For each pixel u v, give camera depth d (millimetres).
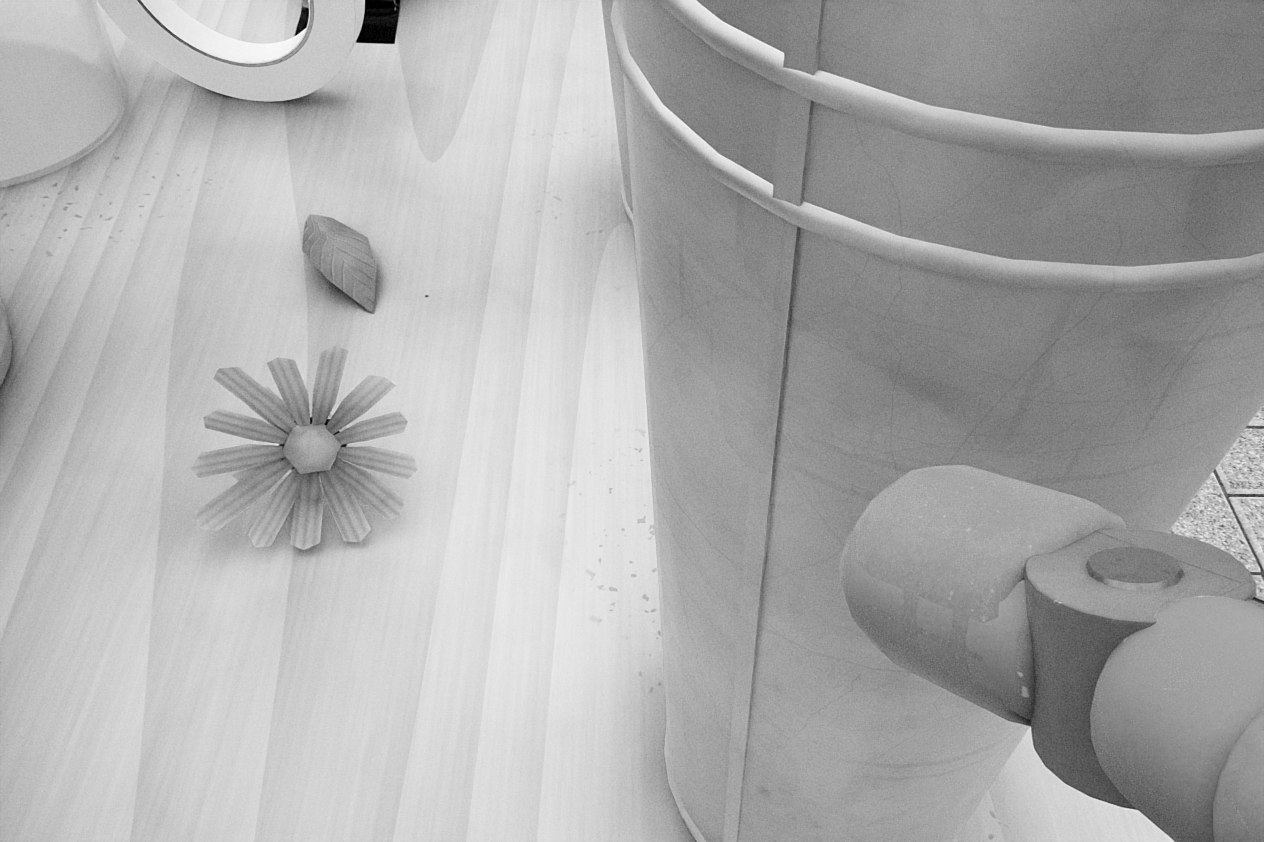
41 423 432
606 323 482
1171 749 81
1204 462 184
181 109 568
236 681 365
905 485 111
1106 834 344
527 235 519
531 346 471
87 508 407
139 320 470
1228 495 1421
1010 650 97
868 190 136
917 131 126
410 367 460
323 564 395
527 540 405
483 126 574
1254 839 75
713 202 156
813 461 177
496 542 404
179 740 352
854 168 135
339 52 553
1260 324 152
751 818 288
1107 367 150
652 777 348
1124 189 128
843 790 258
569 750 353
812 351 160
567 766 349
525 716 360
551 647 376
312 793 342
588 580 394
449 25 635
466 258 506
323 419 394
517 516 412
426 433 436
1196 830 80
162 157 542
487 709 361
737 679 240
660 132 160
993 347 148
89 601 383
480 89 596
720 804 296
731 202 153
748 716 249
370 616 382
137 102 569
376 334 471
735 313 166
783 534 195
